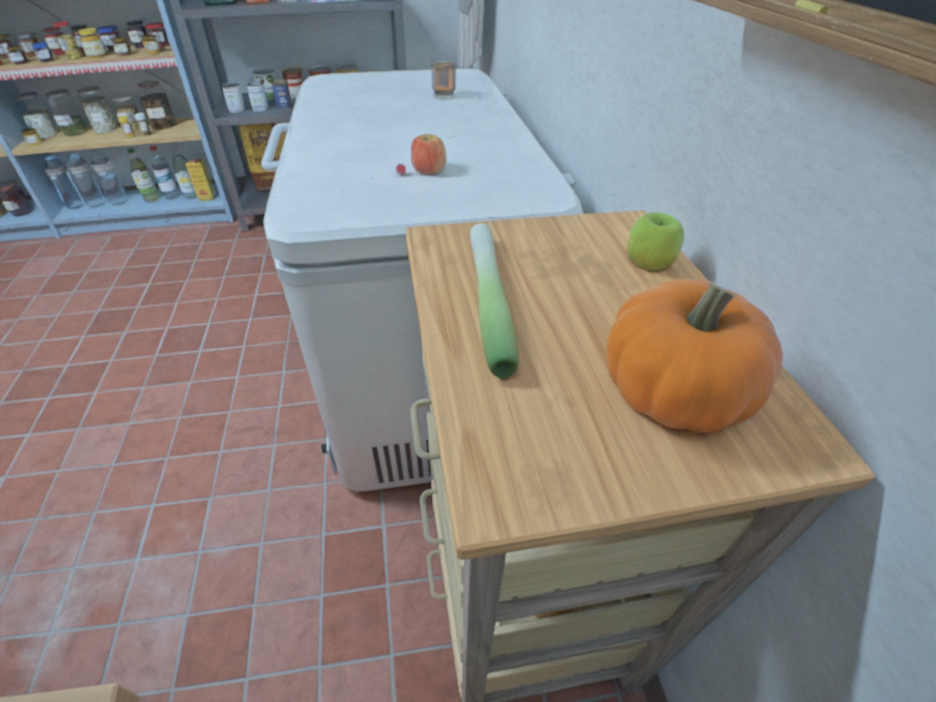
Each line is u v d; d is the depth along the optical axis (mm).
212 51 2297
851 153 466
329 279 905
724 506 444
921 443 429
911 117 405
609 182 998
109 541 1327
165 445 1562
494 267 658
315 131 1196
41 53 1979
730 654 751
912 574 447
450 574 807
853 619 518
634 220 817
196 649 1139
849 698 529
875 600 489
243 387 1749
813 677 582
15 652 1117
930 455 422
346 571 1284
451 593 850
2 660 1103
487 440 490
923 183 402
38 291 2156
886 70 420
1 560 1276
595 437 494
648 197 856
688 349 436
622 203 954
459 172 1027
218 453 1545
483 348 556
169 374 1790
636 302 499
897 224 430
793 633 611
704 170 695
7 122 2161
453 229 787
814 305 533
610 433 498
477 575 478
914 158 407
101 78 2294
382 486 1399
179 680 1091
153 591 1233
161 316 2032
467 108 1330
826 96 485
